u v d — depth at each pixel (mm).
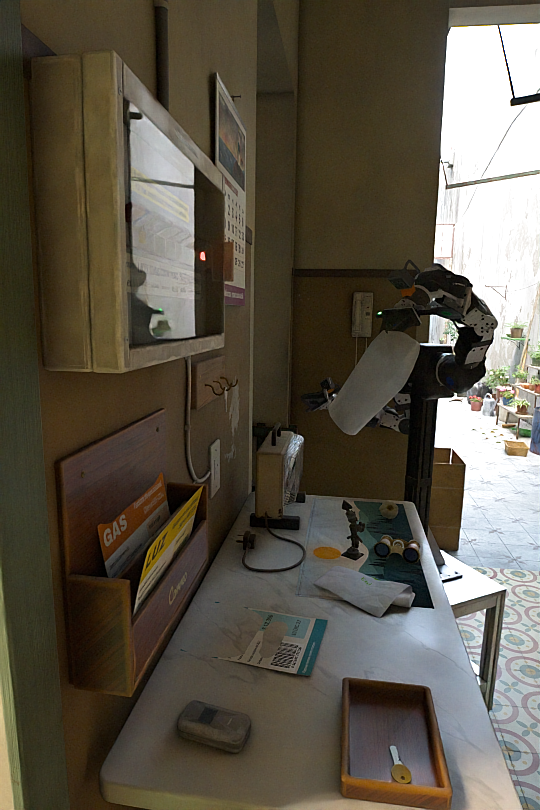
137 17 641
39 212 447
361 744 622
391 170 2481
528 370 6649
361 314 2595
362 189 2516
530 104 6894
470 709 687
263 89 2326
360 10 2379
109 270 446
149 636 572
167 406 817
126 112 473
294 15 2237
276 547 1169
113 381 621
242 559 1085
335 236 2573
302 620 887
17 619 426
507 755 1548
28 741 446
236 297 1236
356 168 2503
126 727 649
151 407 749
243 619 889
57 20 469
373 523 1312
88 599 513
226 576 1035
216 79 976
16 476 418
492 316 1269
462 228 10884
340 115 2472
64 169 437
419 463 1638
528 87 6990
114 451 613
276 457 1219
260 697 706
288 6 2032
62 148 434
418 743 624
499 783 575
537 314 6407
